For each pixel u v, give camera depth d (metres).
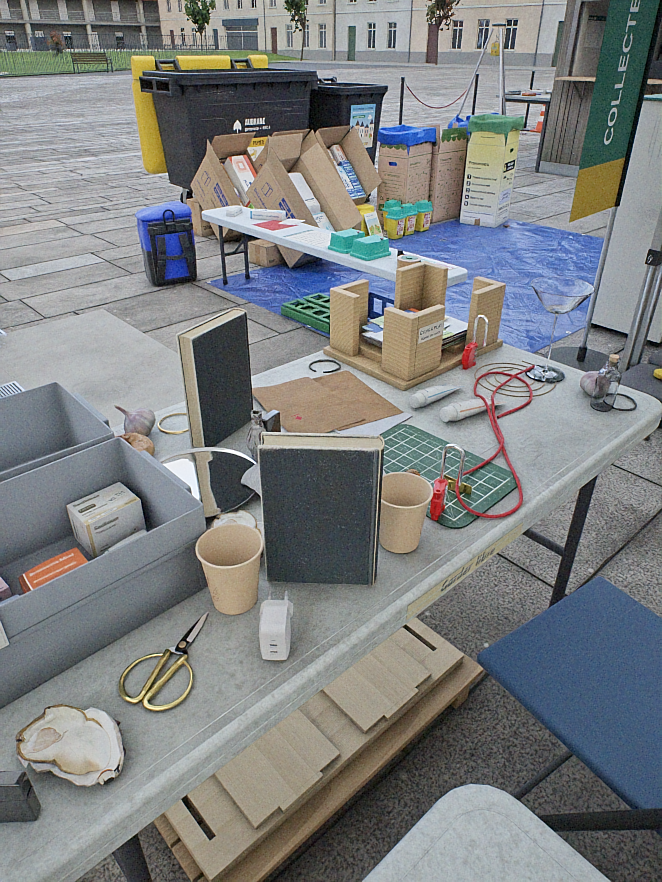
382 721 1.329
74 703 0.627
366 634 0.708
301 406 1.134
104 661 0.670
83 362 3.010
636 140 2.908
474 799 0.549
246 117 5.045
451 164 5.263
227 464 0.977
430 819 0.534
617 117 2.375
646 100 2.820
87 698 0.632
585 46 7.030
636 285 3.142
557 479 0.953
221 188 4.566
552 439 1.049
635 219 3.034
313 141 4.890
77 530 0.804
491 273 4.206
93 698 0.632
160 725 0.607
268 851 1.136
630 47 2.246
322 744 1.272
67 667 0.658
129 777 0.564
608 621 1.090
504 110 7.329
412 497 0.829
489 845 0.517
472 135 5.022
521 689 0.975
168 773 0.568
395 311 1.160
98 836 0.527
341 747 1.279
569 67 6.886
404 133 4.836
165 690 0.640
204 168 4.635
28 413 0.950
